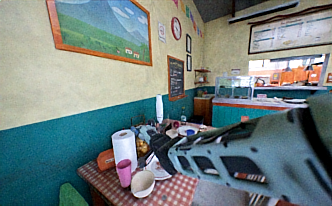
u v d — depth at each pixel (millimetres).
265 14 2333
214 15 2792
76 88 662
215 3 2362
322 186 73
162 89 1482
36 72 523
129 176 549
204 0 2257
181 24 1847
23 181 512
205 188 851
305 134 83
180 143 263
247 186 124
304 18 2183
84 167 689
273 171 98
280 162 92
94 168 679
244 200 758
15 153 487
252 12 2366
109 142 871
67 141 642
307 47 2226
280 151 89
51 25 545
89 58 710
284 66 7711
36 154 541
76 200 414
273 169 98
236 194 800
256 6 2503
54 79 577
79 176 708
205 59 3269
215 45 3067
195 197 788
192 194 511
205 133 231
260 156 103
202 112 2701
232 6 2340
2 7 436
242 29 2705
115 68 871
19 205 507
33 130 527
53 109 582
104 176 618
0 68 441
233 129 170
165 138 352
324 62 2223
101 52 757
